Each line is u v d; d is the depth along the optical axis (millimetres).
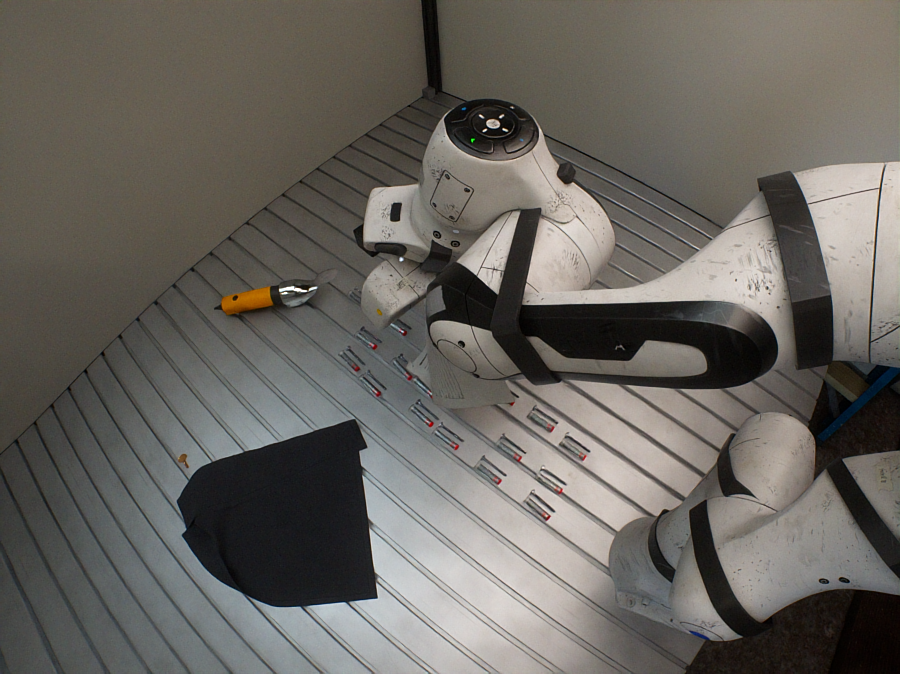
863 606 1206
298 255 1065
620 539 719
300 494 792
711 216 1087
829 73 661
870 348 192
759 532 354
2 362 742
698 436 831
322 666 646
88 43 602
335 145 1225
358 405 877
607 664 637
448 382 732
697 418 843
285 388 897
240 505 781
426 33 1208
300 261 1060
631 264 1028
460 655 657
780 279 205
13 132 587
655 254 1042
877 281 173
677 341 239
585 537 746
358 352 934
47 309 780
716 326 220
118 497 780
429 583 717
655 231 1077
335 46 1022
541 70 1111
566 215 358
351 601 701
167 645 649
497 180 343
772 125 813
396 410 884
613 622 673
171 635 657
